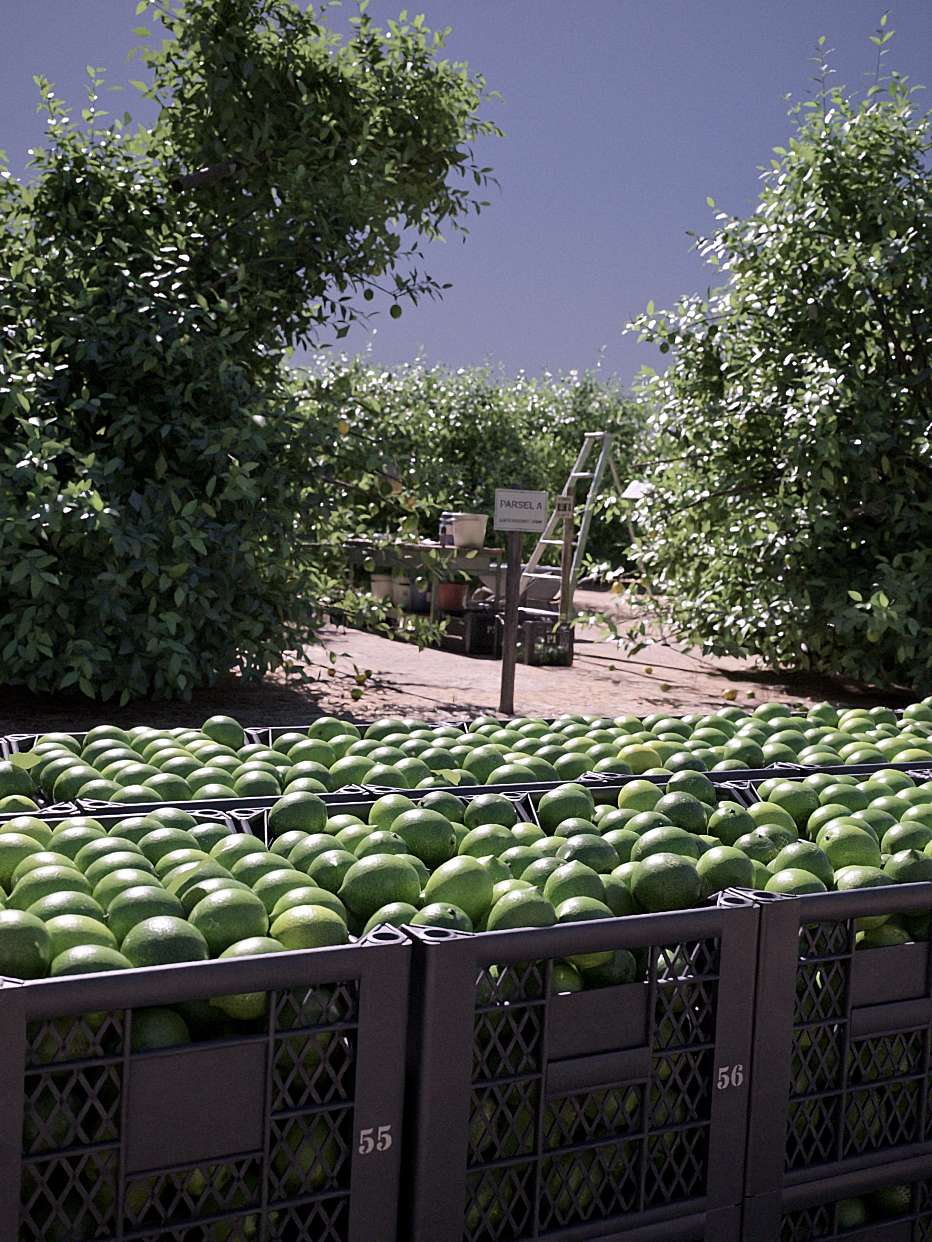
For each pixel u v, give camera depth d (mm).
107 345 6793
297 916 1162
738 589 8804
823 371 7275
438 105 8747
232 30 7657
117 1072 1065
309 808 1571
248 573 7230
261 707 6511
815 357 8373
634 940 1237
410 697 7261
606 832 1711
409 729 2230
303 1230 1120
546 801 1708
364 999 1120
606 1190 1338
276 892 1274
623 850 1571
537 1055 1226
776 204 8350
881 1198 1477
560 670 9029
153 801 1629
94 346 6761
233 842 1404
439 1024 1147
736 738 2298
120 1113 1035
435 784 1813
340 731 2144
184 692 5880
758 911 1305
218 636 6695
